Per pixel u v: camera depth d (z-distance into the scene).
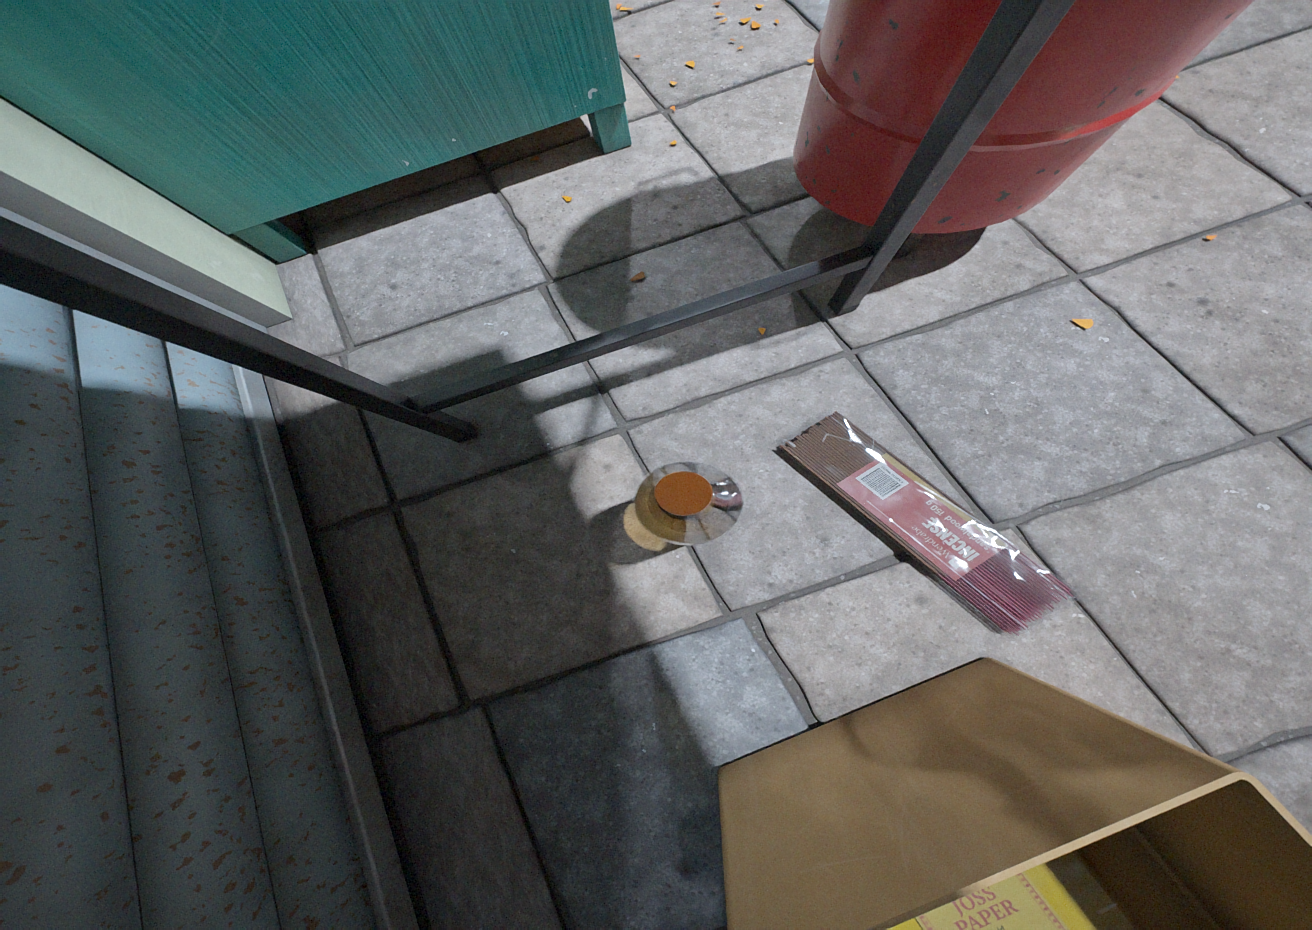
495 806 0.416
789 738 0.409
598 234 0.601
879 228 0.389
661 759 0.414
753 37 0.685
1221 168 0.540
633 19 0.725
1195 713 0.386
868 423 0.489
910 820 0.265
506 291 0.588
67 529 0.326
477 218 0.631
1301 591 0.405
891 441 0.481
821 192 0.477
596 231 0.603
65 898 0.241
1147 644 0.404
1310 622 0.397
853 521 0.460
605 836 0.400
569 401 0.531
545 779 0.418
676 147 0.633
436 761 0.432
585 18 0.471
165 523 0.386
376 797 0.418
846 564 0.448
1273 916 0.269
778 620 0.439
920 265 0.540
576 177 0.635
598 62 0.517
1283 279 0.491
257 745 0.368
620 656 0.447
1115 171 0.553
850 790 0.310
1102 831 0.216
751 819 0.320
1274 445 0.443
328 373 0.320
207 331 0.241
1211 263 0.505
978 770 0.282
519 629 0.461
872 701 0.411
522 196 0.635
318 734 0.409
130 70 0.397
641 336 0.419
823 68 0.389
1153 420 0.460
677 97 0.663
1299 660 0.390
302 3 0.392
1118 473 0.448
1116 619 0.412
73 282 0.191
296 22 0.402
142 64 0.396
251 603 0.419
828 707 0.413
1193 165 0.545
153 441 0.415
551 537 0.486
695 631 0.448
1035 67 0.299
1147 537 0.430
